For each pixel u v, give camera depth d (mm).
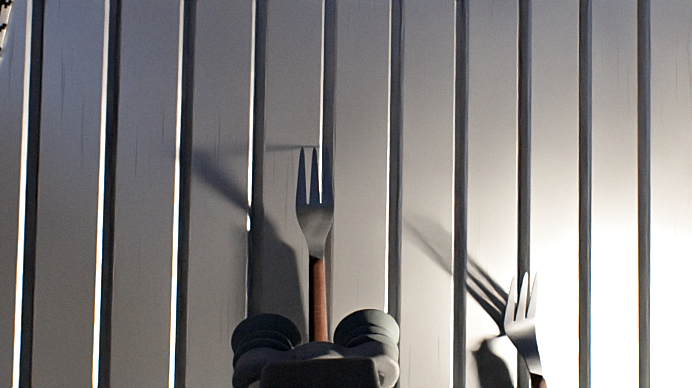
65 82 240
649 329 275
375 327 167
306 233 235
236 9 251
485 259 264
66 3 241
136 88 244
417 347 258
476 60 266
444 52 264
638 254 285
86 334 238
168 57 246
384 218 258
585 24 280
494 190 266
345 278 254
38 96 247
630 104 277
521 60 282
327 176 243
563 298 269
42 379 235
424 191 261
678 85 281
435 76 263
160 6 246
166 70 246
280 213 251
